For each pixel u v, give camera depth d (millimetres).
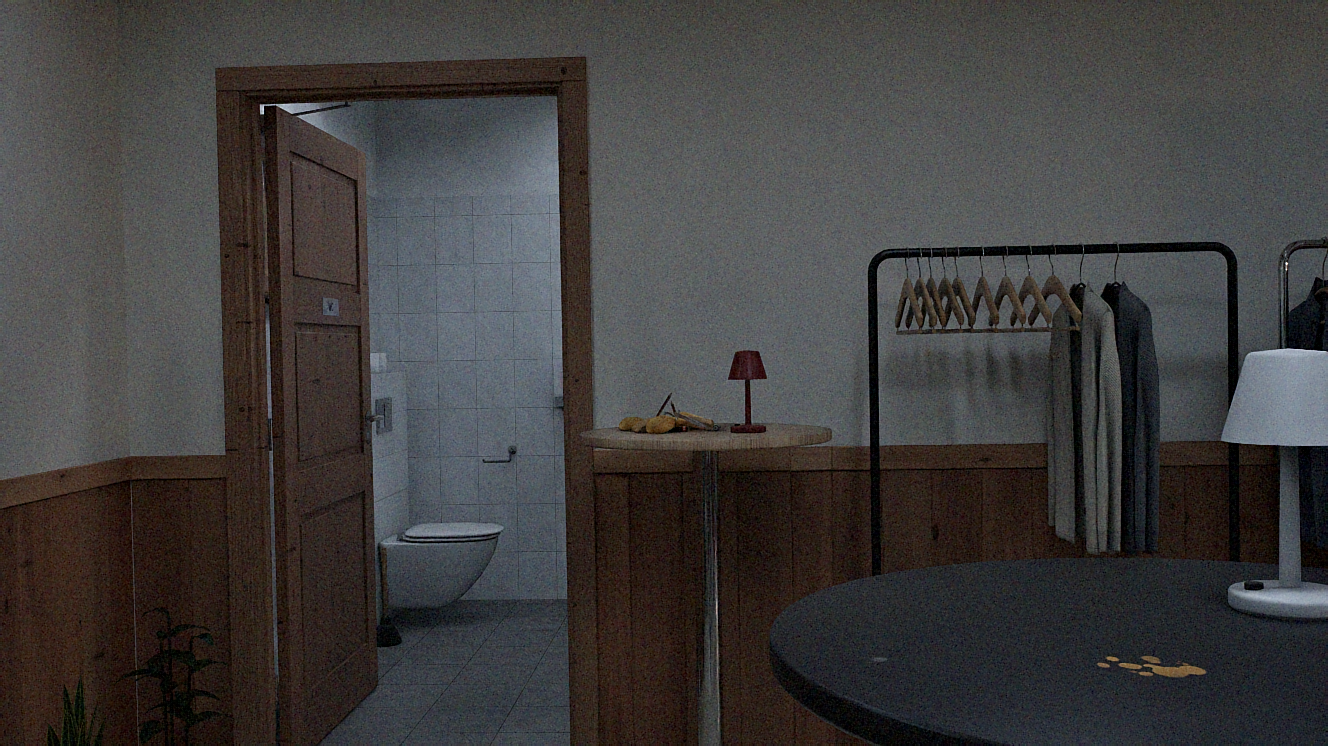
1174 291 3516
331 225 4292
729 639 3604
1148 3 3500
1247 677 777
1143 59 3504
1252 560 3523
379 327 6357
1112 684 767
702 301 3584
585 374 3590
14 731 3063
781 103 3558
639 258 3590
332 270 4294
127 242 3665
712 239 3578
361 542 4579
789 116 3558
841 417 3572
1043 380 3540
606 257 3594
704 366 3588
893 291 3555
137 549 3686
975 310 3361
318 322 4124
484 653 5244
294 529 3861
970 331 3052
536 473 6344
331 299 4255
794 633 919
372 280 6245
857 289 3560
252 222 3679
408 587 5723
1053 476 3436
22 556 3110
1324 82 3481
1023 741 661
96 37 3523
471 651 5283
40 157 3223
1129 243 3224
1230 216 3503
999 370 3546
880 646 874
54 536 3259
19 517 3100
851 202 3555
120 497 3617
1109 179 3517
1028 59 3520
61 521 3295
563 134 3578
